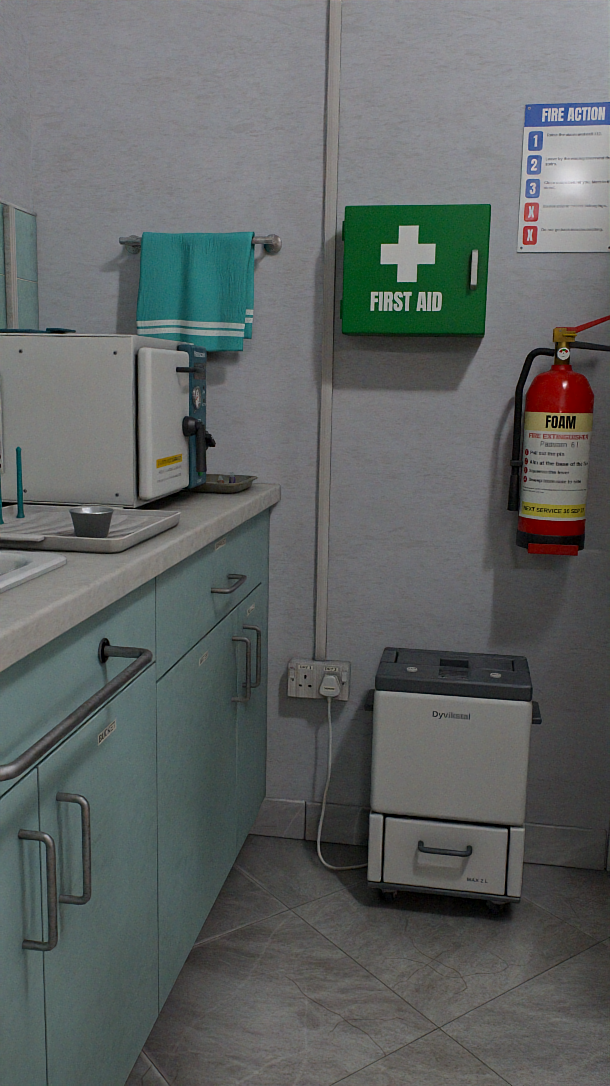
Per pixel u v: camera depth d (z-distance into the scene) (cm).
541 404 192.0
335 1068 155.8
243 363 217.2
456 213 192.0
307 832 232.1
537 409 192.8
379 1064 156.9
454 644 219.4
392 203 205.6
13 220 205.5
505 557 214.1
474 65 198.2
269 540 223.1
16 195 211.7
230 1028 164.9
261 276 213.2
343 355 212.9
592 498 208.6
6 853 97.0
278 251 211.3
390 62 201.0
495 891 195.6
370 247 196.0
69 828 112.8
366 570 220.2
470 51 197.9
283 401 217.0
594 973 182.2
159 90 210.3
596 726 216.8
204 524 157.8
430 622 219.6
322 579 220.7
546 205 200.0
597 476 207.6
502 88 198.0
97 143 214.7
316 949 188.2
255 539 206.0
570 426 190.8
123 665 128.3
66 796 108.3
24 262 214.9
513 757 190.1
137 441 162.1
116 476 161.7
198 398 186.0
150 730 141.1
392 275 196.2
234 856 200.7
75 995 117.1
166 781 150.2
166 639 146.6
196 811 168.9
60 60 213.0
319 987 176.4
